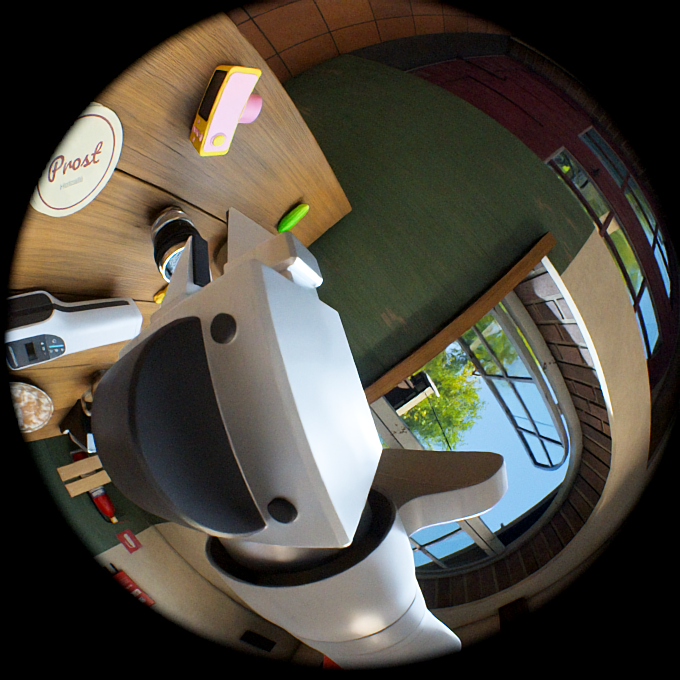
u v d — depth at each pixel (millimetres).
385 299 476
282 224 326
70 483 222
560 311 461
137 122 72
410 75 441
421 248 458
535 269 475
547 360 616
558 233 377
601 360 347
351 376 87
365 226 484
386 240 474
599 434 414
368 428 83
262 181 242
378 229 478
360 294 487
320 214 381
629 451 264
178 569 644
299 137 211
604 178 454
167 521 732
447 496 65
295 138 210
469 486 62
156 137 102
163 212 169
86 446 194
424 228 456
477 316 404
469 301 438
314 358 58
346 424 62
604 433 386
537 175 379
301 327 57
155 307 278
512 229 409
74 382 194
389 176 470
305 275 74
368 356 484
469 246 435
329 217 406
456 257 442
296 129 198
